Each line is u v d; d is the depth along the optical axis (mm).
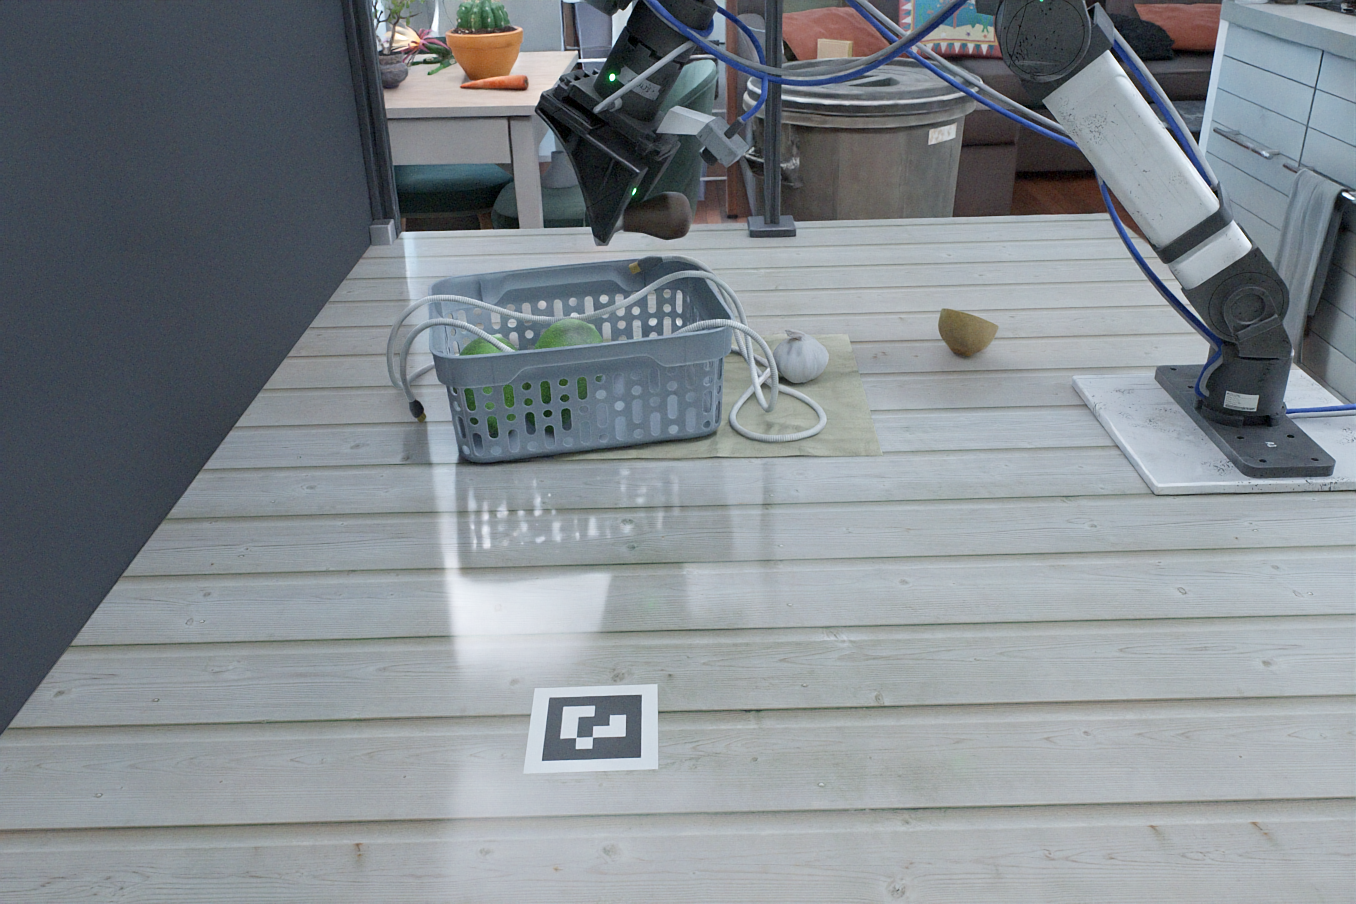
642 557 843
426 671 731
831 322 1249
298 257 1246
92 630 779
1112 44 848
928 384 1099
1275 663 717
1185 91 4515
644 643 751
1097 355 1151
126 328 855
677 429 990
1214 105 2649
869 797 625
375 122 1495
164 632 775
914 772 641
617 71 934
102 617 792
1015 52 853
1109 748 654
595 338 997
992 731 669
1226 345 943
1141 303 1276
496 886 577
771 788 632
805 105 2513
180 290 949
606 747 664
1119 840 593
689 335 940
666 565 832
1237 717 674
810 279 1375
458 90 2656
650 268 1088
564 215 2768
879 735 668
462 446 968
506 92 2619
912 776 638
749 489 928
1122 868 577
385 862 593
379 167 1528
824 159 2570
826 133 2541
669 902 566
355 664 739
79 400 785
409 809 625
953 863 583
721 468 961
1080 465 950
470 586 815
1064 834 598
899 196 2597
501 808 624
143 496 875
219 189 1035
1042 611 771
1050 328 1218
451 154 2545
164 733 685
